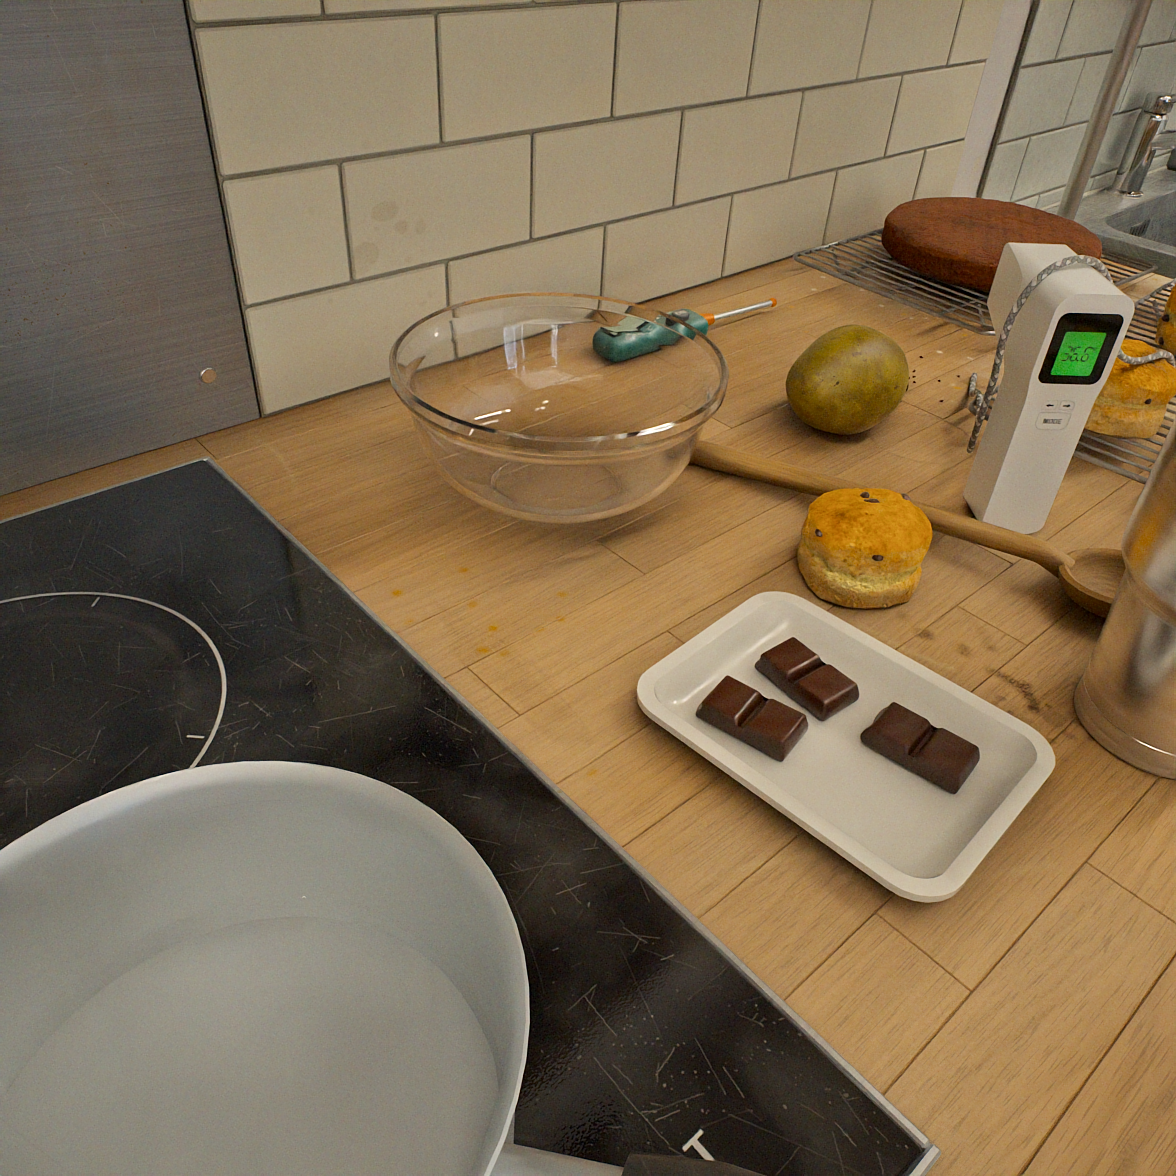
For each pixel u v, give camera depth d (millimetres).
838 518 500
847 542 490
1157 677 406
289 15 531
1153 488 388
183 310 575
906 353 784
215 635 466
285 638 466
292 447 618
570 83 675
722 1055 317
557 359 742
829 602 519
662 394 704
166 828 296
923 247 852
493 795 397
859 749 433
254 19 521
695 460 619
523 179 689
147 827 292
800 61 819
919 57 928
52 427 558
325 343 647
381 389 687
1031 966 354
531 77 652
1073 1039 333
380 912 327
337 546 536
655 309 831
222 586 495
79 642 457
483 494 586
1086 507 609
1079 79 1166
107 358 559
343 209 611
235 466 596
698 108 769
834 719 447
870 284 905
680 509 584
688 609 508
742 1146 295
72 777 393
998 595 532
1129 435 633
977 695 467
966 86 1006
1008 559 559
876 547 485
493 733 426
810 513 513
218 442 618
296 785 295
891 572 496
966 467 642
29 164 486
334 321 643
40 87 474
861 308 856
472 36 609
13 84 466
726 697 438
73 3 466
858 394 623
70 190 504
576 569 531
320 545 536
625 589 519
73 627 465
